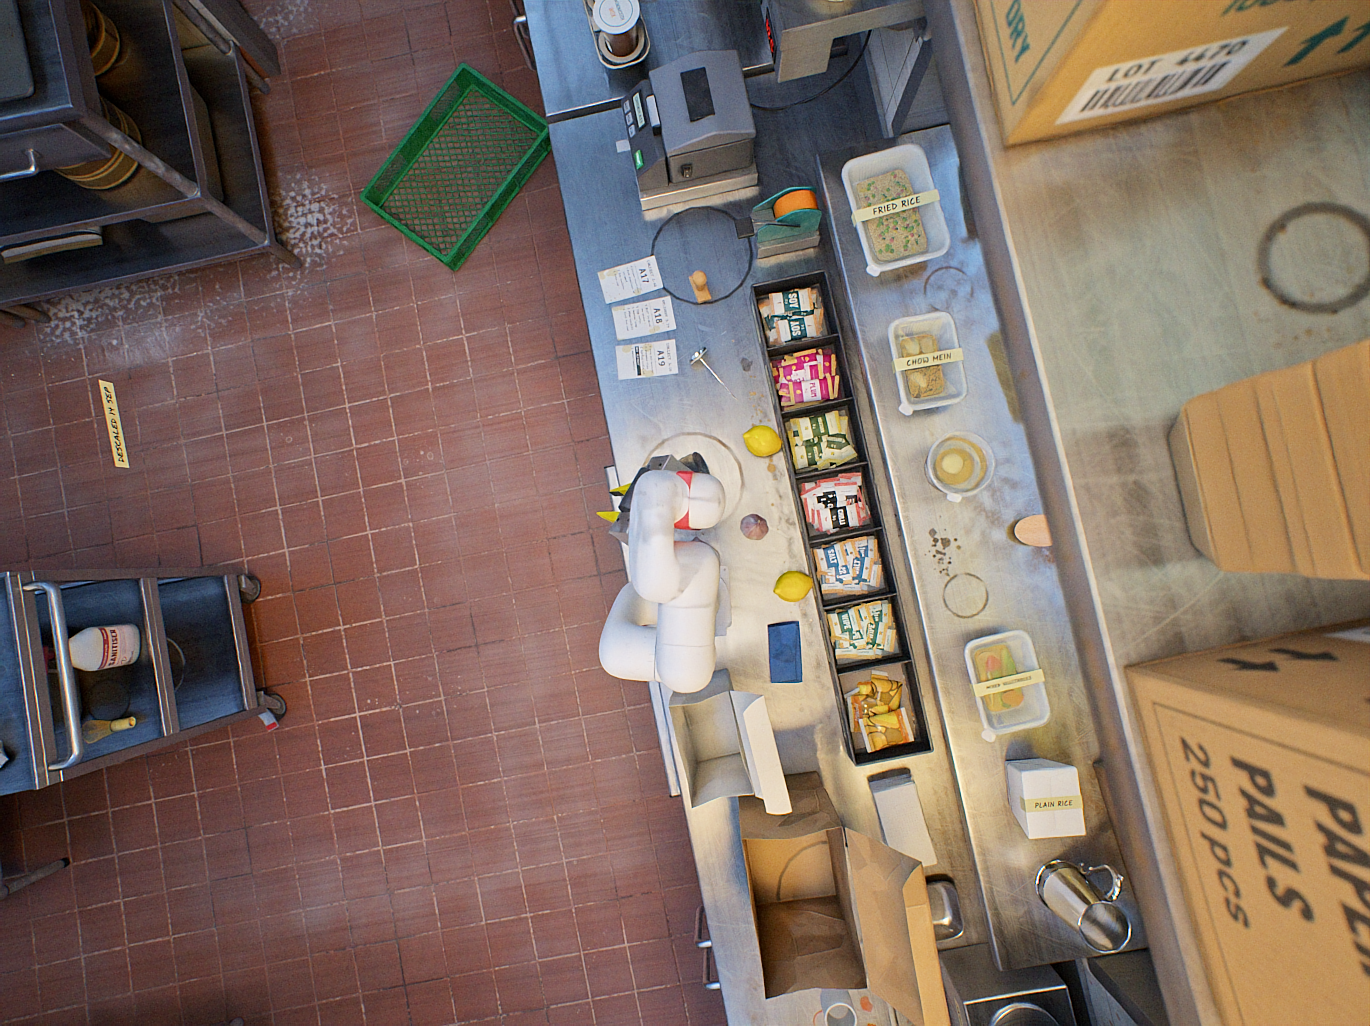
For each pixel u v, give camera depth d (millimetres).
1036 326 455
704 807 1432
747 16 1512
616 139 1514
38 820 2433
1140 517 445
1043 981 1246
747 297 1481
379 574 2415
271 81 2527
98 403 2500
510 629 2380
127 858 2410
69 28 1733
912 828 1351
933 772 1412
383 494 2427
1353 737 285
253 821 2394
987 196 473
